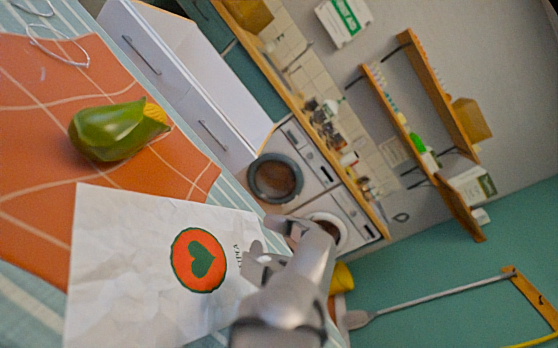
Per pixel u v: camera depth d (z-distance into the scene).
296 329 0.136
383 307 2.081
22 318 0.162
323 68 1.951
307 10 1.802
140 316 0.216
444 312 1.744
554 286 1.458
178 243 0.290
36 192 0.205
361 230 1.885
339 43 1.762
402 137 1.993
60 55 0.301
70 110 0.271
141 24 0.645
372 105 2.019
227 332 0.280
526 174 2.051
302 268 0.198
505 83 1.792
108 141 0.234
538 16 1.589
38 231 0.192
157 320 0.226
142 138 0.276
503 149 1.995
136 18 0.640
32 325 0.164
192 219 0.329
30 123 0.231
